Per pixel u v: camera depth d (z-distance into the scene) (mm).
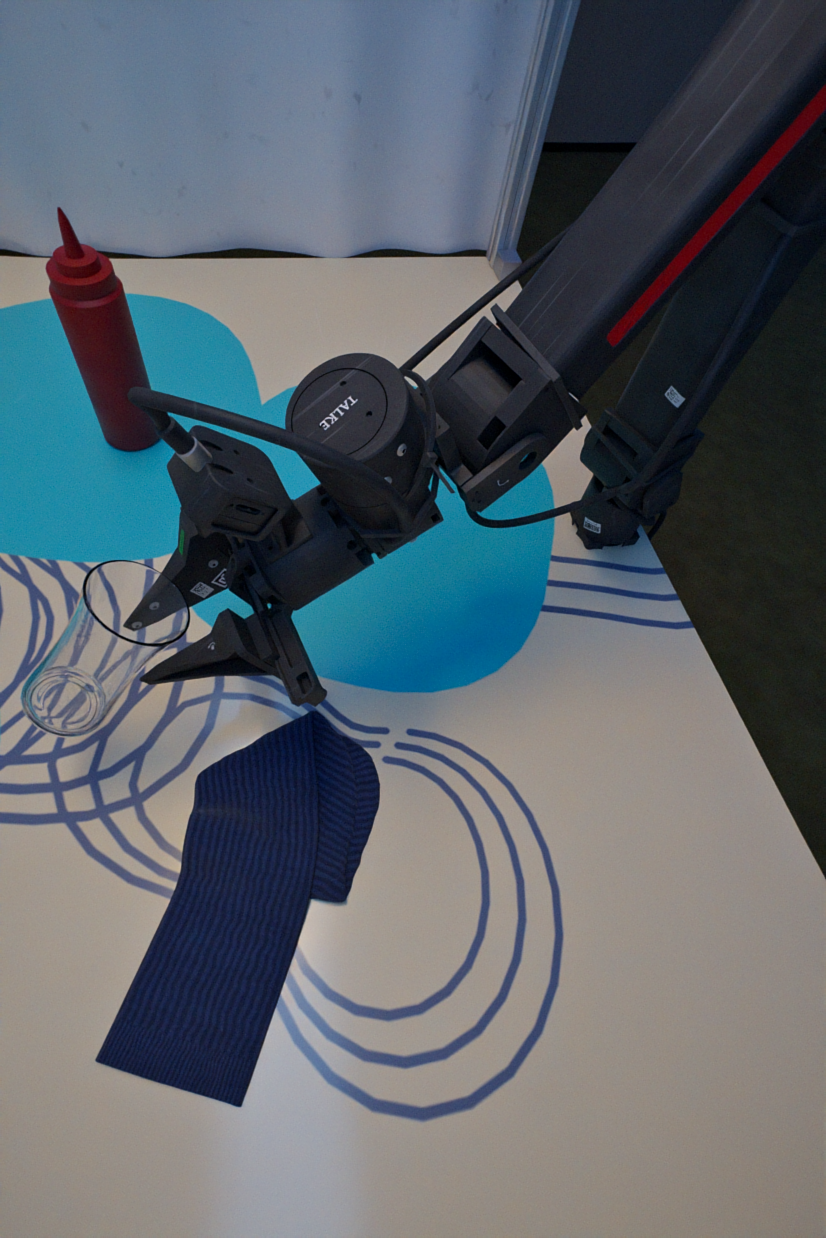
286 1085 375
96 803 447
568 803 483
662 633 578
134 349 552
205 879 420
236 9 654
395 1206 356
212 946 405
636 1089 393
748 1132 392
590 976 422
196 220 788
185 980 394
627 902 450
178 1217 347
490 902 440
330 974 407
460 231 866
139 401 248
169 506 595
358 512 335
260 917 415
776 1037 418
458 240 876
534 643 557
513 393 335
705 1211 373
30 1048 374
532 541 621
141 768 463
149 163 722
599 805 485
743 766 516
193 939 406
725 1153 386
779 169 310
